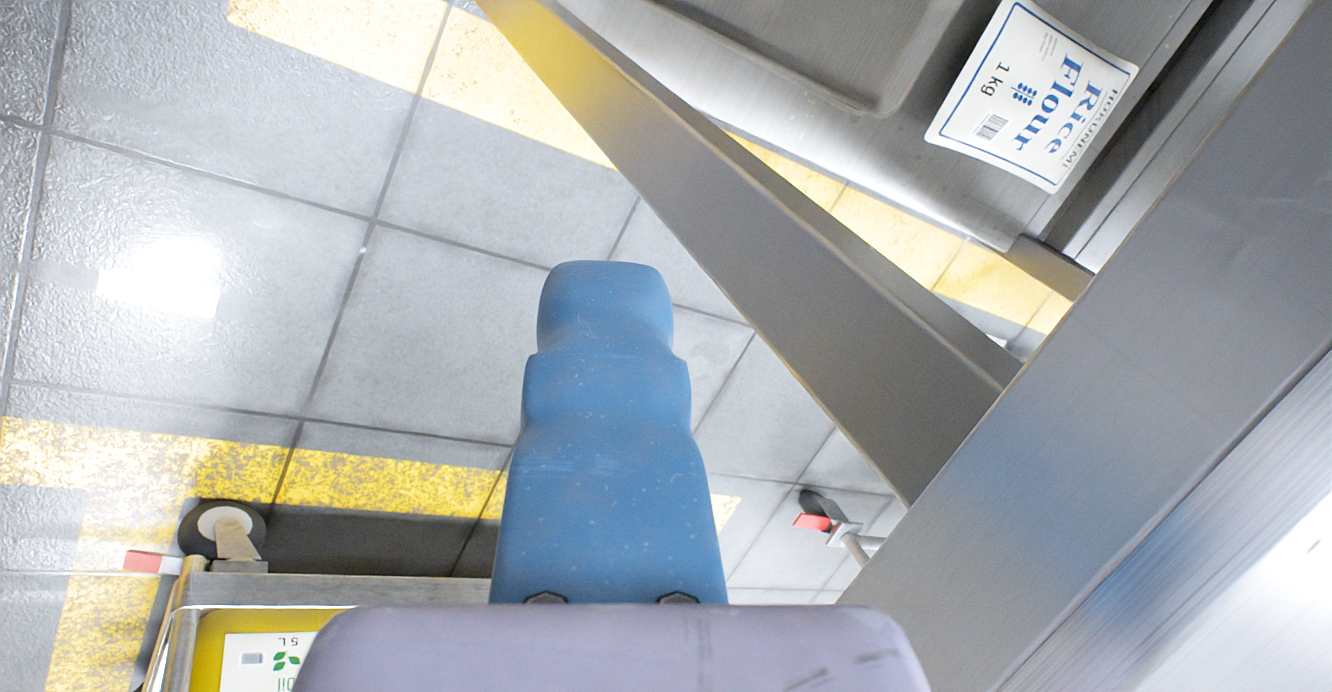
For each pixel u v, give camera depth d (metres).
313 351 0.908
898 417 0.180
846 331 0.201
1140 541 0.109
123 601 1.008
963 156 0.827
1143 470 0.111
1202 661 0.112
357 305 0.896
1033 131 0.768
